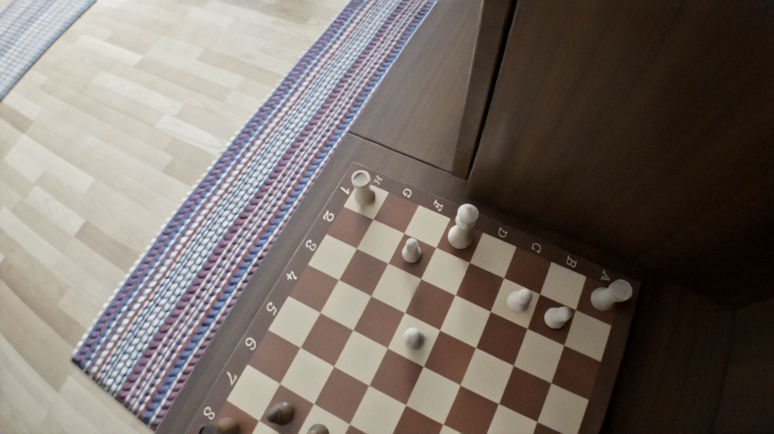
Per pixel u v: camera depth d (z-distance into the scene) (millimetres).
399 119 449
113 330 1097
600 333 324
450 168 418
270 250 386
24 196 1320
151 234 1232
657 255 332
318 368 322
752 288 301
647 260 346
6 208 1301
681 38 171
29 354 1069
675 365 324
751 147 197
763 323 296
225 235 1217
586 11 184
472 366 318
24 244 1234
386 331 333
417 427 300
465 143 334
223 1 1722
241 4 1704
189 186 1303
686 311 343
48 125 1462
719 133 202
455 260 358
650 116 218
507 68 240
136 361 1057
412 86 469
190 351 1068
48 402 1008
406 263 358
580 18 189
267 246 1196
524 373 314
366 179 357
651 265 350
